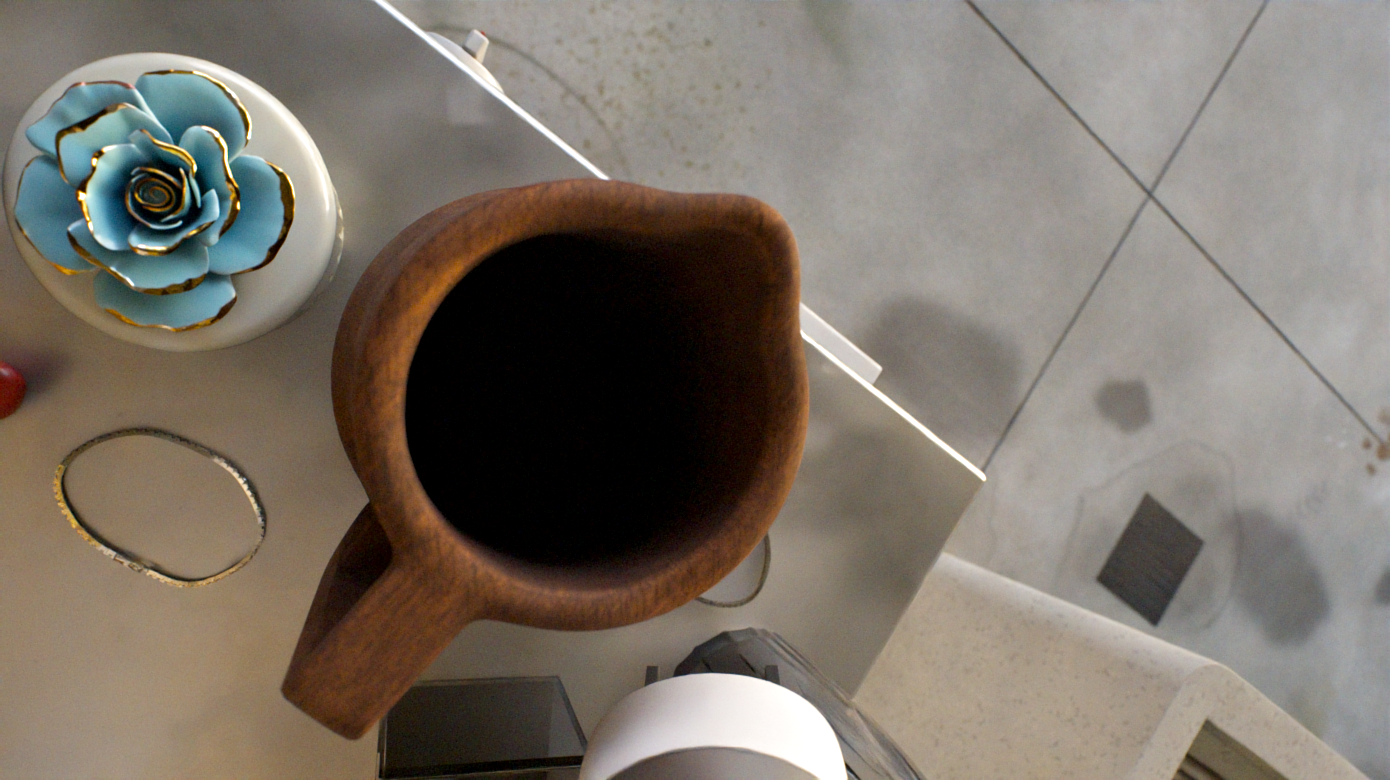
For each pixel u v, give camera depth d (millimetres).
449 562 192
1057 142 1470
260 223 259
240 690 341
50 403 309
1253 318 1668
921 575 441
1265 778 613
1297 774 572
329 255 276
